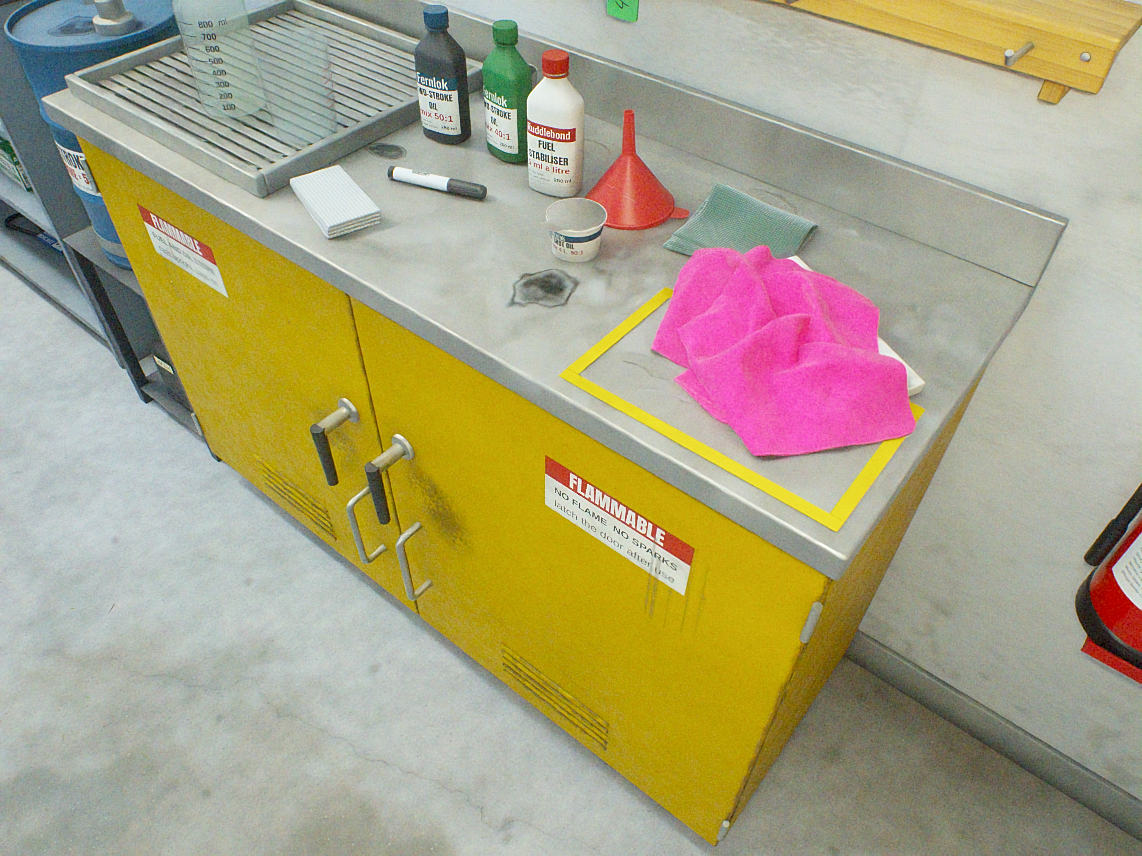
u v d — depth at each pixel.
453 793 1.441
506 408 0.949
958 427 1.177
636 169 1.014
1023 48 0.745
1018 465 1.149
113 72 1.286
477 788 1.448
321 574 1.745
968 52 0.798
